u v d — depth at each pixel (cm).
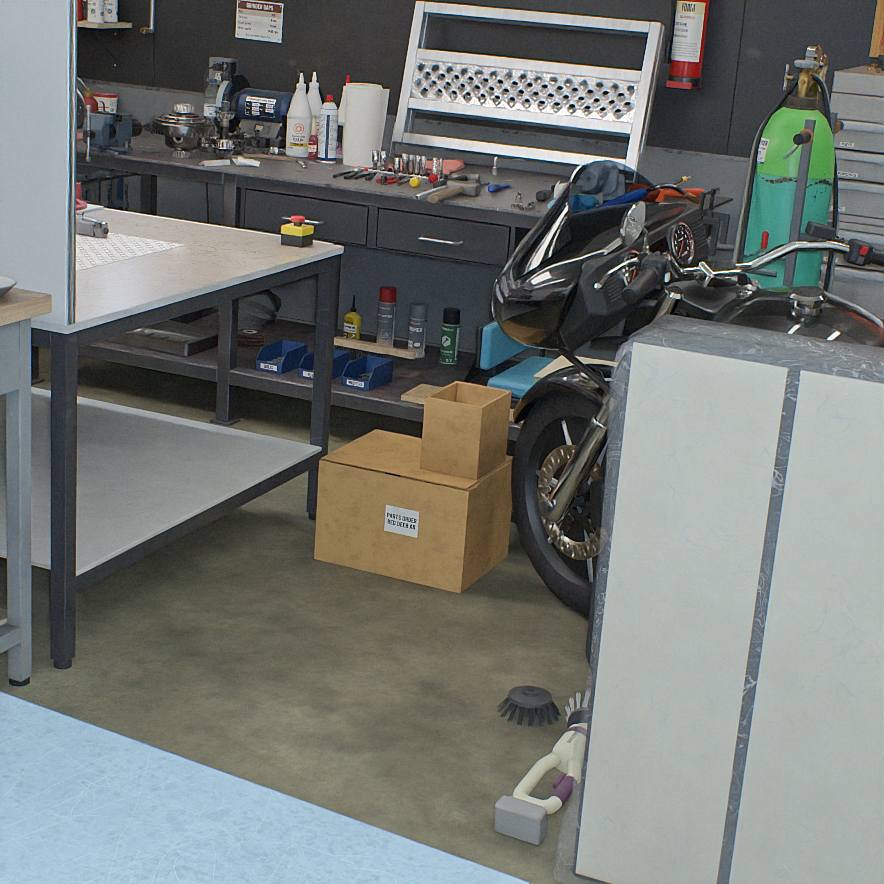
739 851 293.2
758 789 288.7
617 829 302.4
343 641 405.7
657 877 301.4
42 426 480.4
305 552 462.3
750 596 280.6
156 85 675.4
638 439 282.2
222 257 438.8
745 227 457.3
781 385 269.5
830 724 280.3
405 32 624.6
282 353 587.8
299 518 488.9
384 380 566.5
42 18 336.4
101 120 552.2
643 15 585.6
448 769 346.6
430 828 323.0
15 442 352.5
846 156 505.0
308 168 563.5
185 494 432.0
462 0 612.1
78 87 691.3
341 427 582.8
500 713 373.8
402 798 333.5
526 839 319.9
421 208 524.8
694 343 275.2
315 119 583.7
